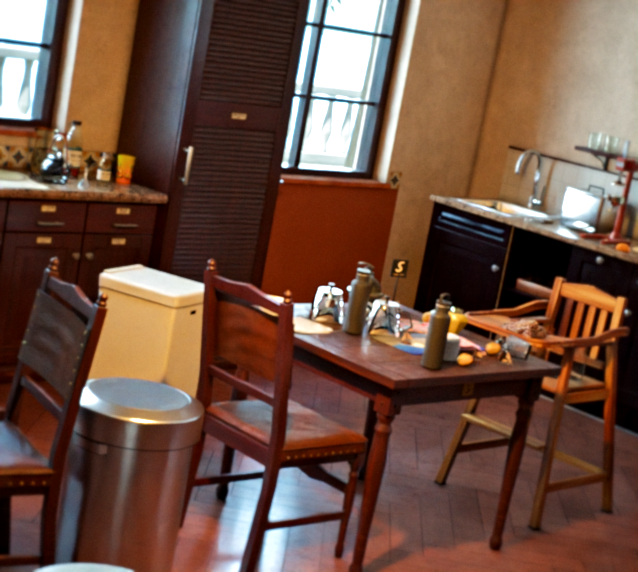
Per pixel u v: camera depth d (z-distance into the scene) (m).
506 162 8.668
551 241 8.168
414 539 5.389
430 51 8.344
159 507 4.266
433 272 8.351
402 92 8.282
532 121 8.534
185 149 6.678
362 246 8.401
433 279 8.355
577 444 7.056
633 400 7.338
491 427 5.863
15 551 4.648
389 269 8.611
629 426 7.434
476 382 4.972
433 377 4.808
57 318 4.336
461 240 8.185
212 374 4.954
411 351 5.102
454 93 8.578
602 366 5.982
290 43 6.961
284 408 4.687
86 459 4.221
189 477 5.051
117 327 5.954
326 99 8.095
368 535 4.888
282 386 4.654
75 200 6.392
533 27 8.523
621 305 5.914
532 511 5.743
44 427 5.897
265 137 7.026
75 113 6.840
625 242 7.653
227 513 5.311
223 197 6.950
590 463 6.142
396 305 5.282
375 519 5.525
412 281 8.778
